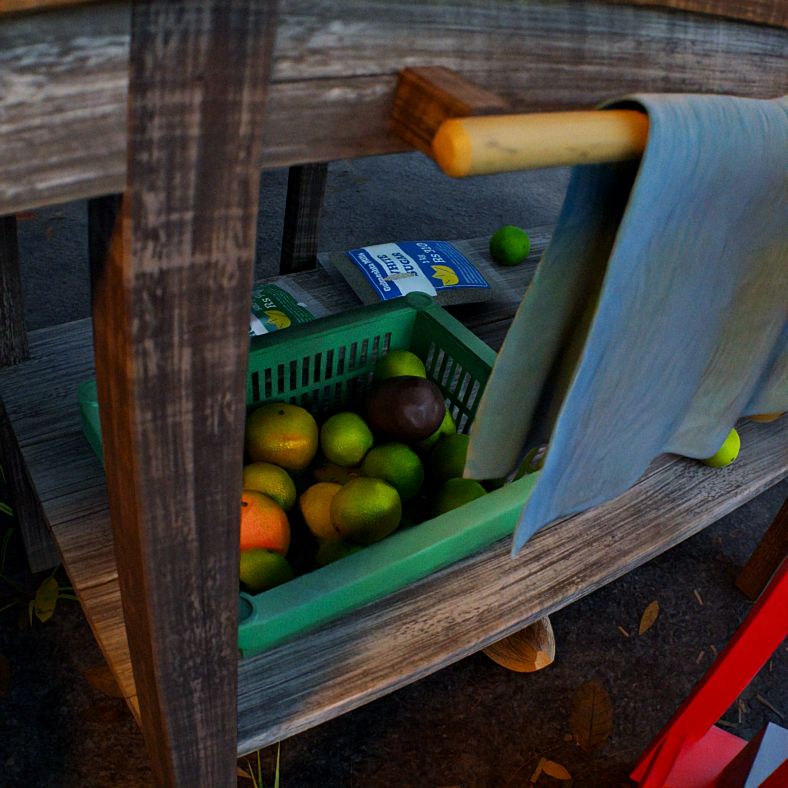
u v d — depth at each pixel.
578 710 0.975
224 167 0.262
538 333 0.355
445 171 0.251
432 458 0.760
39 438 0.750
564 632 1.073
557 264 0.335
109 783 0.810
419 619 0.661
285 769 0.867
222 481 0.349
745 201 0.325
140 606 0.388
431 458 0.764
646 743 0.945
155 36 0.221
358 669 0.616
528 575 0.712
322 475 0.768
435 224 1.910
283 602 0.534
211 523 0.361
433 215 1.944
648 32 0.327
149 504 0.333
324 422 0.824
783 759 0.661
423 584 0.690
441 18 0.271
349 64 0.264
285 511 0.689
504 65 0.299
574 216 0.322
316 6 0.244
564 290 0.347
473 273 1.022
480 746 0.924
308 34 0.249
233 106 0.250
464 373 0.795
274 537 0.626
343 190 1.980
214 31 0.230
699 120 0.288
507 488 0.648
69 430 0.765
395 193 2.007
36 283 1.514
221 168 0.261
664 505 0.804
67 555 0.653
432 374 0.829
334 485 0.697
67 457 0.738
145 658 0.421
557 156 0.260
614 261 0.294
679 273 0.325
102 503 0.703
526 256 1.113
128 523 0.357
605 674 1.025
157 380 0.298
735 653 0.715
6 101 0.208
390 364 0.801
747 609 1.137
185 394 0.310
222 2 0.226
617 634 1.079
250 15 0.233
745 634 0.700
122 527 0.372
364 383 0.834
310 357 0.777
